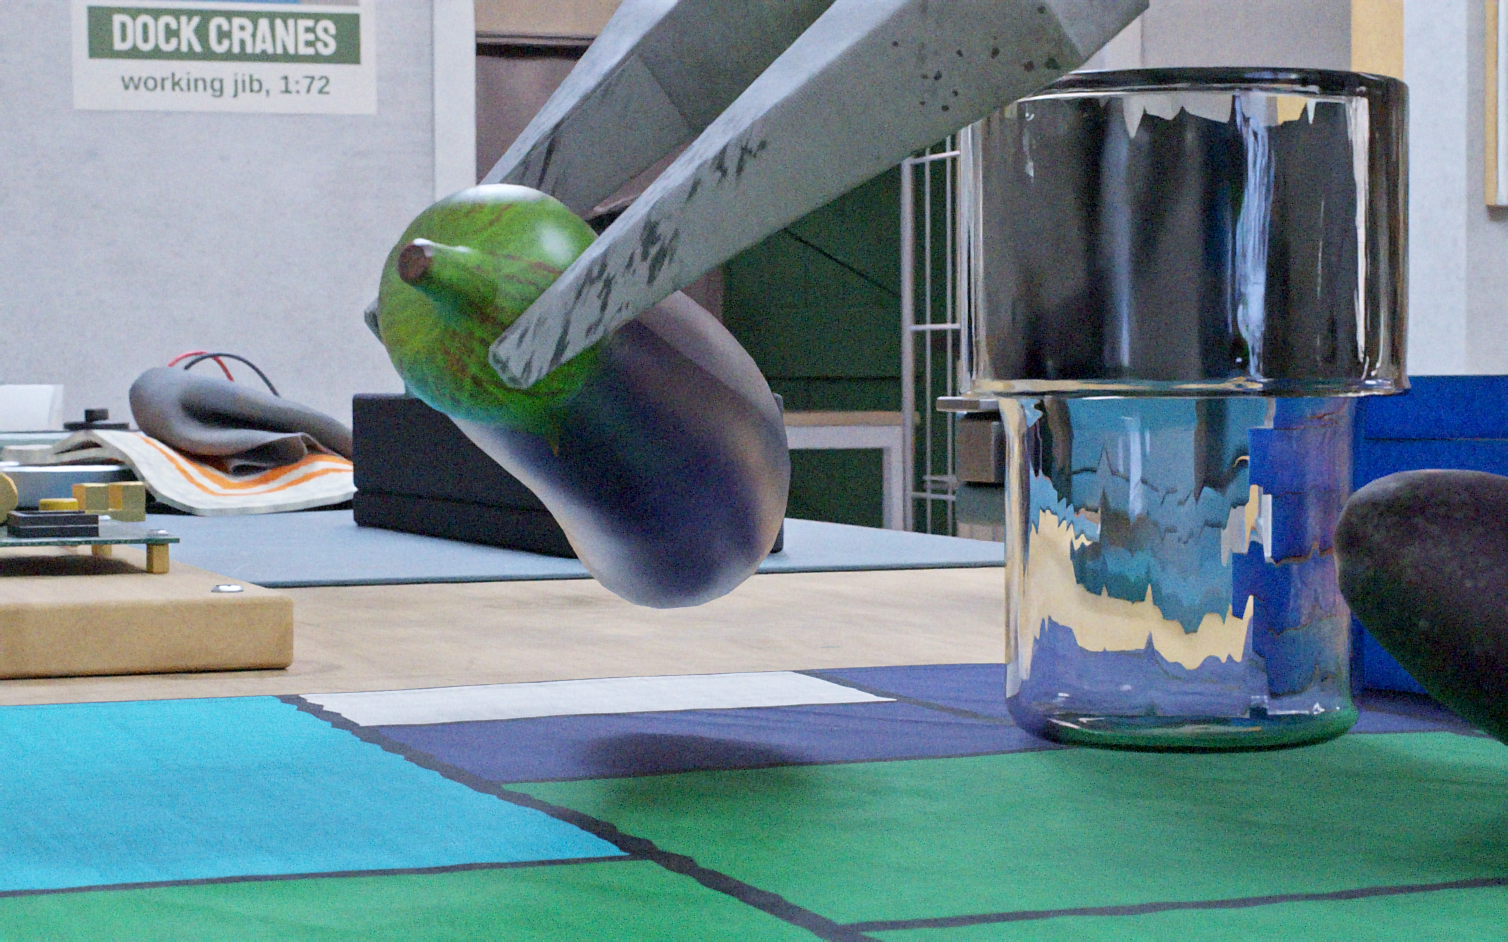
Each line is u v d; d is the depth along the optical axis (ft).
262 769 1.727
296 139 13.954
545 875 1.341
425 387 1.332
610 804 1.566
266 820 1.506
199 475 5.065
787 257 27.927
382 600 3.102
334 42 14.002
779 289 27.906
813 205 1.293
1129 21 1.272
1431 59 9.183
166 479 4.960
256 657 2.349
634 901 1.274
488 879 1.331
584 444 1.417
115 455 5.031
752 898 1.279
